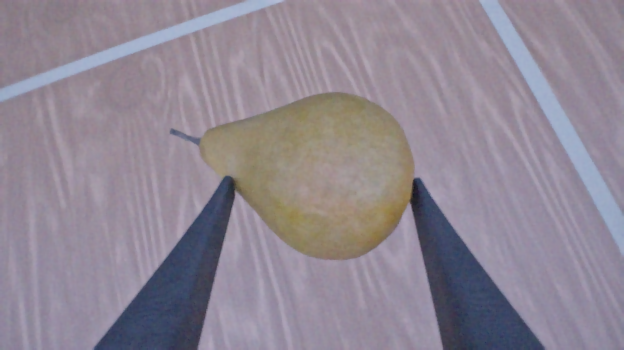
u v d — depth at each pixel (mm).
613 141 302
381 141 128
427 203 137
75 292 324
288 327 293
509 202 299
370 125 130
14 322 323
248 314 300
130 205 341
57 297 325
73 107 383
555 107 316
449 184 309
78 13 421
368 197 125
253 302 302
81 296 322
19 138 381
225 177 152
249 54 373
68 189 355
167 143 355
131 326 96
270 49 371
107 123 371
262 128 148
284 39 372
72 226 343
